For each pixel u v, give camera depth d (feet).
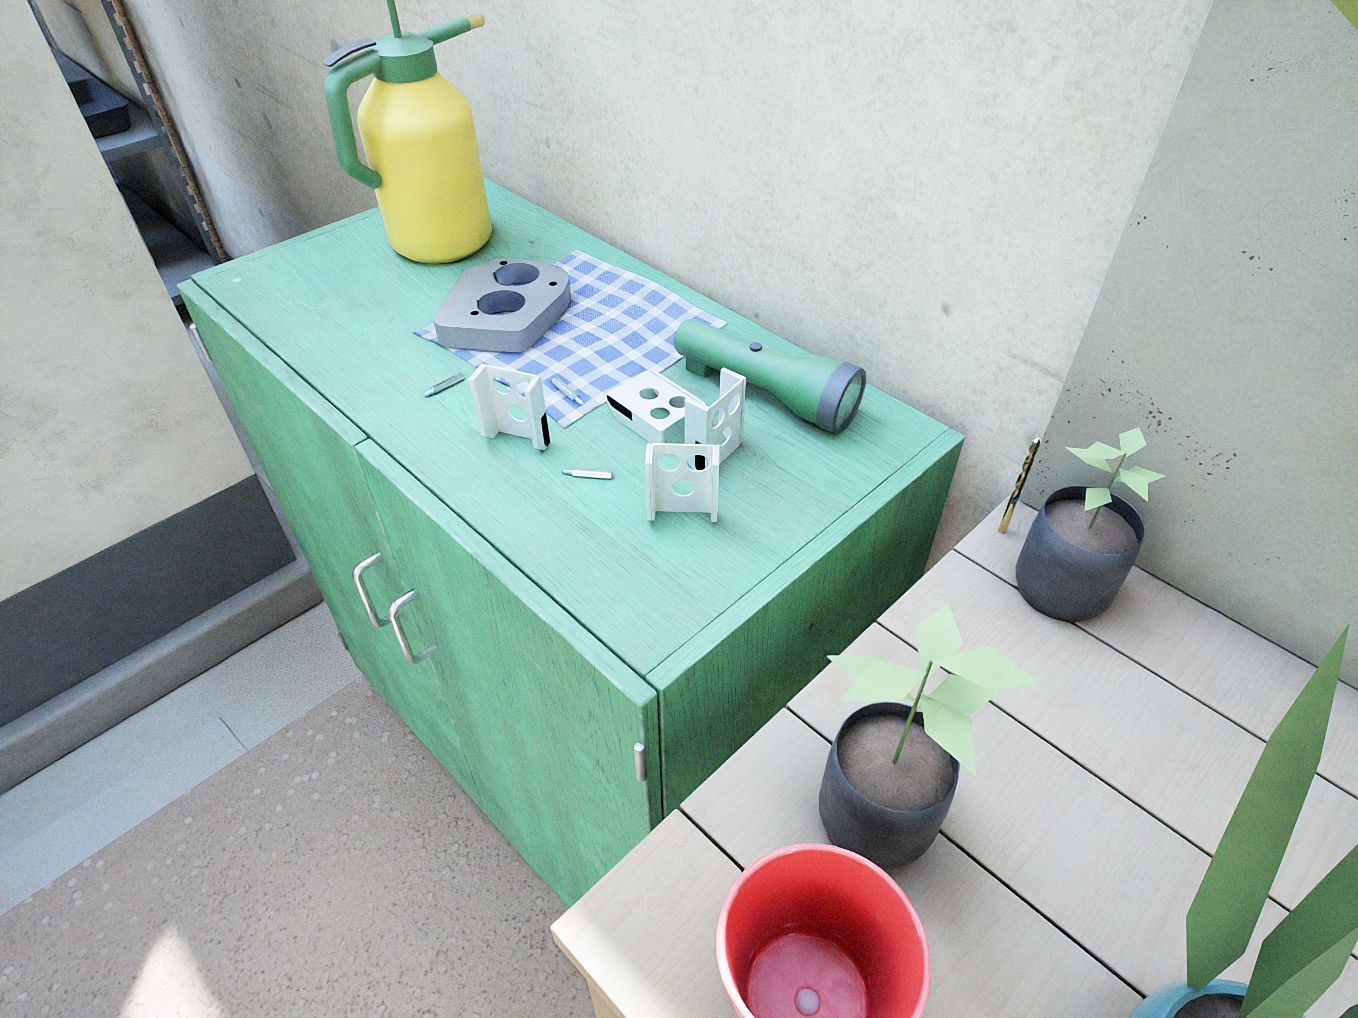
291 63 4.953
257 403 3.335
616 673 2.089
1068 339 2.372
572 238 3.546
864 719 1.844
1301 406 1.922
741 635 2.223
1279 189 1.744
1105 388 2.238
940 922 1.777
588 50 3.146
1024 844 1.892
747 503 2.482
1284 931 1.307
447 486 2.523
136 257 4.004
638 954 1.730
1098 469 2.376
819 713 2.117
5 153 3.470
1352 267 1.723
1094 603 2.235
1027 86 2.108
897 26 2.265
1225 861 1.279
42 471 4.192
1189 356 2.042
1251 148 1.742
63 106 3.525
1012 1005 1.671
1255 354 1.936
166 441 4.557
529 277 3.268
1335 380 1.848
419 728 4.593
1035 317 2.410
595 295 3.241
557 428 2.708
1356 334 1.777
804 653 2.660
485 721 3.324
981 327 2.552
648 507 2.343
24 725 4.733
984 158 2.280
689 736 2.327
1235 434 2.059
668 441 2.668
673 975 1.704
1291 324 1.853
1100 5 1.908
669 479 2.366
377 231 3.576
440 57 3.847
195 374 4.483
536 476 2.555
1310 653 2.207
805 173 2.726
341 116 2.936
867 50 2.361
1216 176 1.812
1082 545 2.181
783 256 2.976
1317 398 1.891
